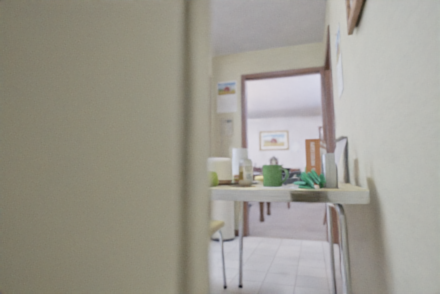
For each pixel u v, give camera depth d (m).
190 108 0.203
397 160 0.682
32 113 0.083
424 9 0.485
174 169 0.170
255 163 8.194
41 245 0.084
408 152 0.602
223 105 3.800
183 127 0.200
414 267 0.589
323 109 3.383
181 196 0.195
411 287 0.611
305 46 3.545
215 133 3.798
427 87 0.490
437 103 0.454
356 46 1.172
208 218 0.222
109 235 0.113
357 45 1.148
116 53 0.122
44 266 0.085
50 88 0.090
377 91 0.852
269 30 3.206
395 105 0.679
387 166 0.775
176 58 0.178
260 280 2.080
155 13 0.155
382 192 0.842
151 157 0.146
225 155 3.720
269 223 4.464
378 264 0.925
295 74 3.575
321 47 3.481
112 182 0.117
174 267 0.165
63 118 0.094
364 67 1.030
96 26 0.110
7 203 0.075
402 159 0.644
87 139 0.104
